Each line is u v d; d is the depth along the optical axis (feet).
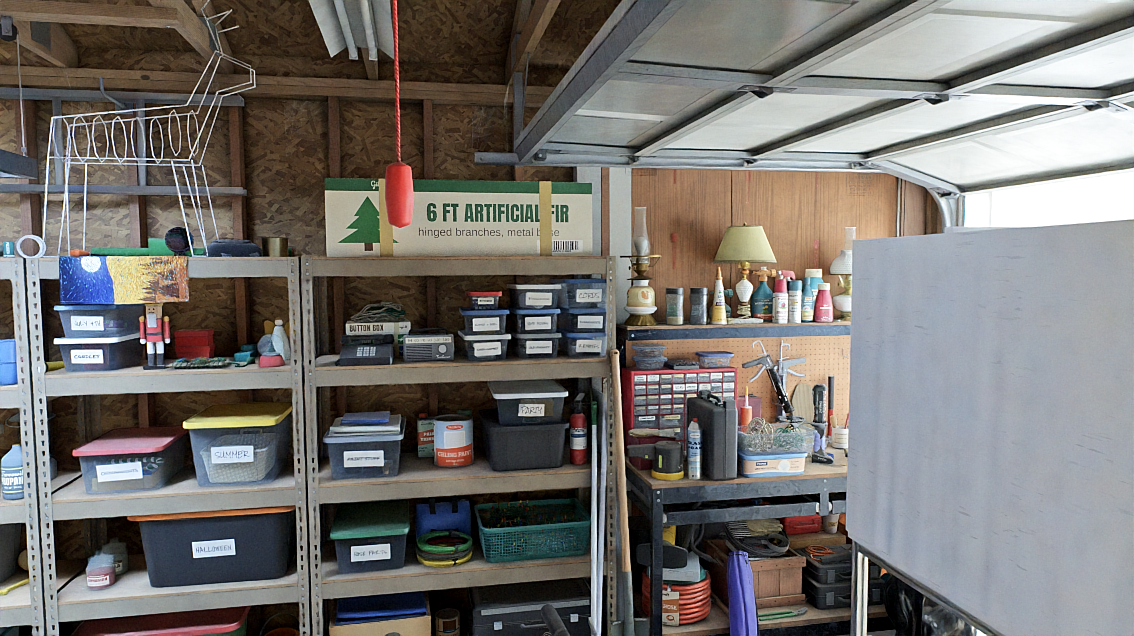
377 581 9.703
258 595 9.433
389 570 9.889
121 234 10.554
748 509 10.184
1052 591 5.387
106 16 7.695
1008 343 5.738
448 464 10.286
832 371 12.240
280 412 9.937
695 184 11.805
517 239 9.918
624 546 9.840
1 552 9.519
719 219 11.919
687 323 11.531
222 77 10.394
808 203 12.189
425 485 9.737
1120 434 4.831
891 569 7.362
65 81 10.033
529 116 11.521
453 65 11.255
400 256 9.624
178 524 9.302
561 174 11.675
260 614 11.228
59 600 9.049
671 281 11.837
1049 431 5.384
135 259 8.892
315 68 10.890
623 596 9.855
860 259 7.702
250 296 10.933
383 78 11.077
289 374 9.325
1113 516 4.894
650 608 10.126
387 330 10.263
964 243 6.199
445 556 9.919
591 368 10.053
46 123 10.284
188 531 9.336
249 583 9.506
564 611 10.379
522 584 10.966
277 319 10.273
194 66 10.585
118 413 10.703
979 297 6.031
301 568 9.977
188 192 10.024
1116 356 4.842
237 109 10.458
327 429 10.910
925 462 6.736
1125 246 4.764
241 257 9.132
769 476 10.185
